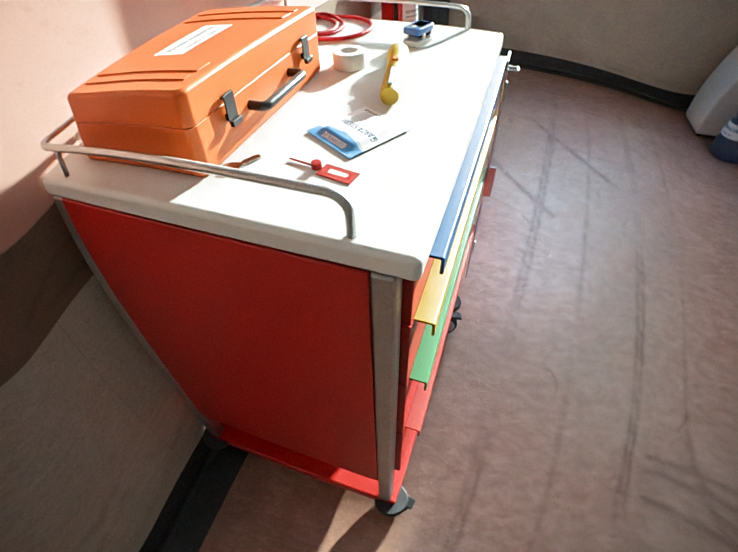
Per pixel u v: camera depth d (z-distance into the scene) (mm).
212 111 431
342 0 1324
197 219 420
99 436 734
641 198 1948
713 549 959
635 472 1068
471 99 563
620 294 1544
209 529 1030
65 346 633
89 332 689
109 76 447
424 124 519
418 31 684
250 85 482
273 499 1100
